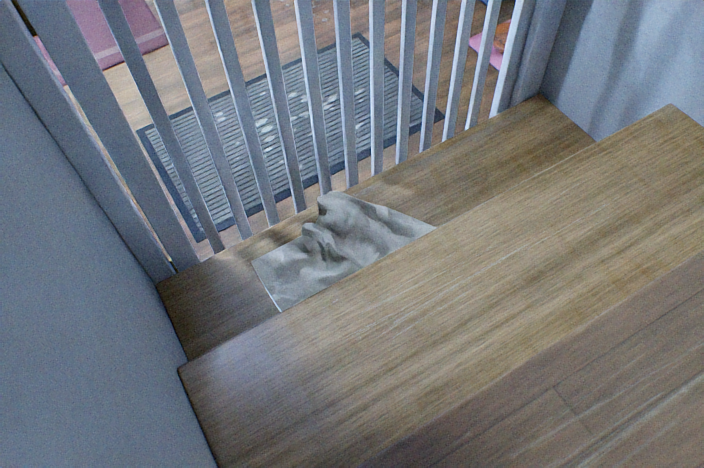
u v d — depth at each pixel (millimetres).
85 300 450
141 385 495
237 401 720
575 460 489
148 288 917
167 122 824
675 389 517
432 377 720
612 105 1073
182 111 1529
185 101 1554
